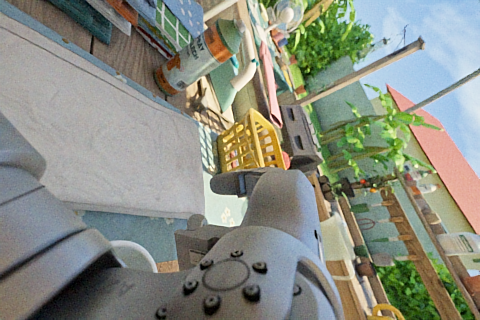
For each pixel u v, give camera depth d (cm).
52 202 7.9
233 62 68.8
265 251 8.3
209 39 43.5
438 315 578.1
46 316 7.1
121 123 36.4
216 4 90.8
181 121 48.6
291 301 6.6
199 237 14.7
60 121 29.5
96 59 39.2
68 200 25.4
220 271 7.2
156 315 7.0
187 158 45.4
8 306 5.5
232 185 22.2
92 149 30.7
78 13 39.0
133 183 31.8
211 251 9.4
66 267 6.5
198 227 16.5
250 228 10.2
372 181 200.1
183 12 60.5
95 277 8.6
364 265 165.3
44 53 31.4
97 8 39.1
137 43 50.7
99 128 33.2
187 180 42.2
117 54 44.8
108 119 34.9
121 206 29.9
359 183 187.6
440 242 160.0
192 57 45.8
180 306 6.5
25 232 6.5
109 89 37.2
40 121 27.8
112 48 44.3
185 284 7.0
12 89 26.9
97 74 37.0
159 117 44.2
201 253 14.5
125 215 33.4
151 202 33.3
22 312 5.6
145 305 7.4
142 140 38.6
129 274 8.7
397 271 619.7
